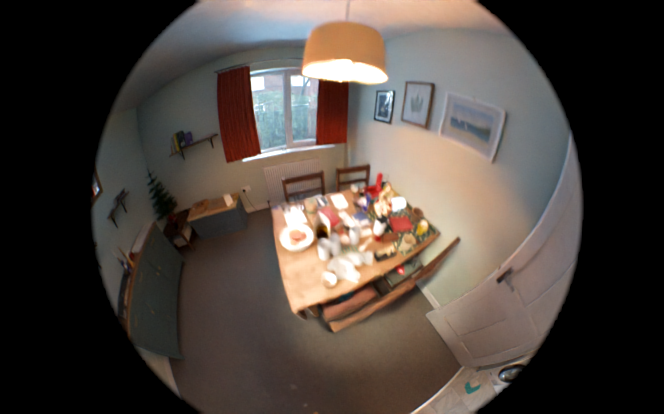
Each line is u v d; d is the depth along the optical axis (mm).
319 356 776
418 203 1196
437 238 1048
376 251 807
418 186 1153
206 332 645
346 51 261
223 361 474
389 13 296
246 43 592
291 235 839
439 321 844
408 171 1219
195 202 1551
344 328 1009
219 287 1119
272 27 464
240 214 1756
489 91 304
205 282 1101
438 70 543
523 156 263
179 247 1235
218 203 1564
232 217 1661
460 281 814
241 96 1086
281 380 518
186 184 1328
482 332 380
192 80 606
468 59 283
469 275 733
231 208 1564
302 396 409
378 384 521
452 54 357
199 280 1088
